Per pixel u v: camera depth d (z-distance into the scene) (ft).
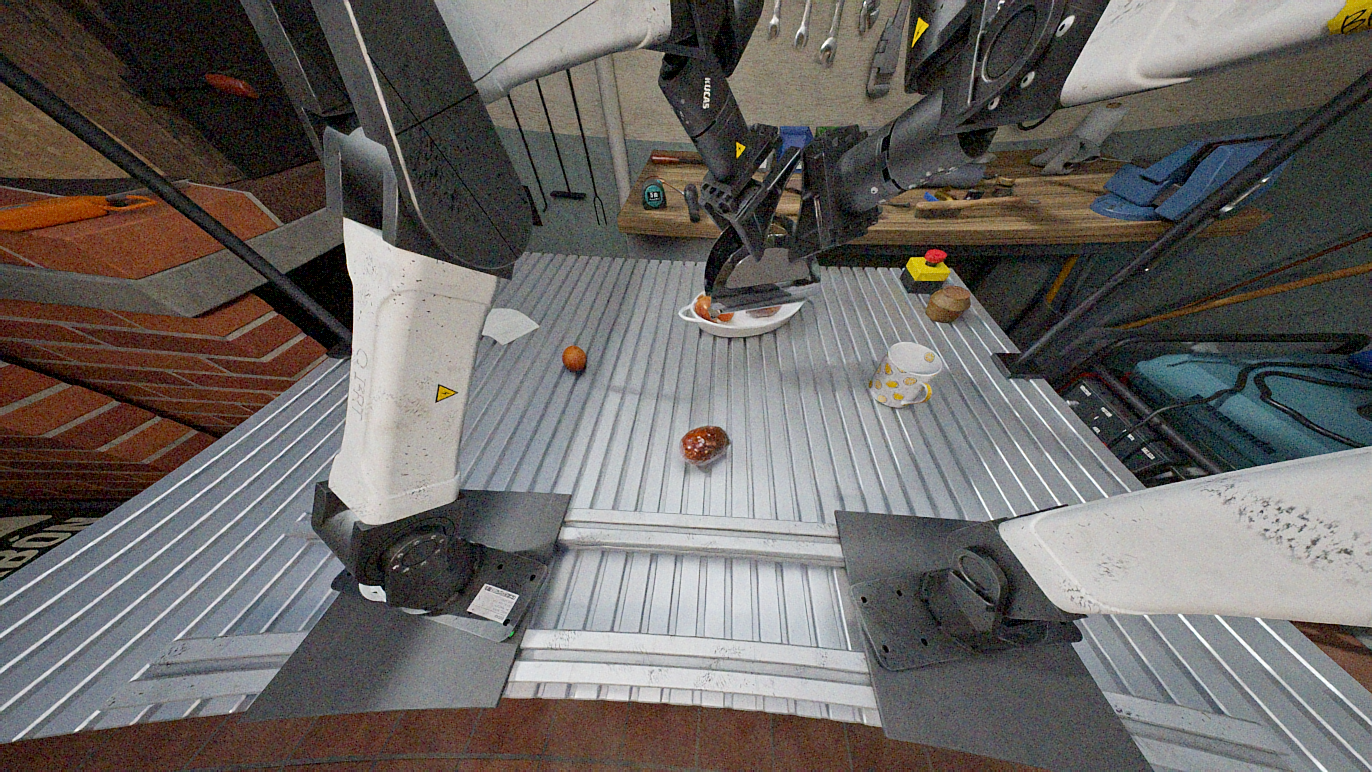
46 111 1.364
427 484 0.867
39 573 1.401
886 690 1.033
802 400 1.954
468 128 0.591
